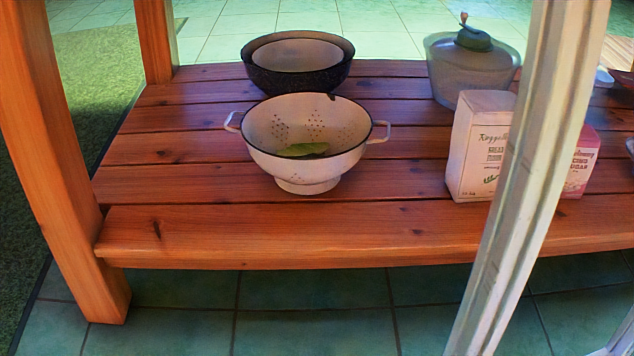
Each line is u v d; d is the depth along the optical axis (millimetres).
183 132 1082
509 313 440
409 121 1109
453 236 807
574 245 836
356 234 816
